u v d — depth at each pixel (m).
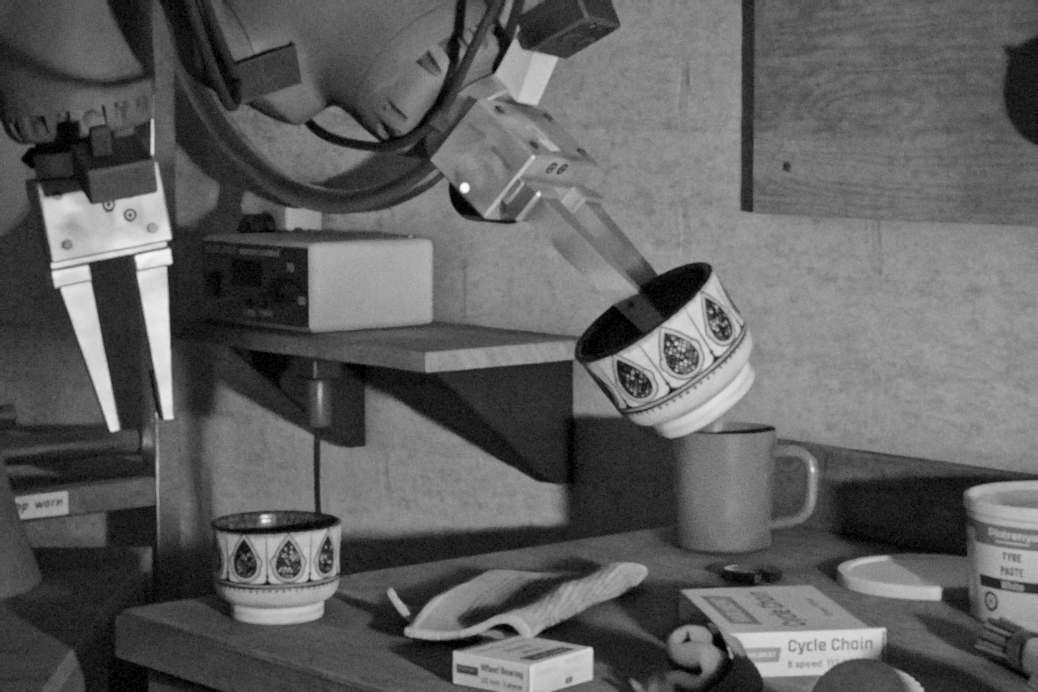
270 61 1.441
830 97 1.991
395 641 1.614
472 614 1.652
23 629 1.867
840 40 1.979
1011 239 1.885
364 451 2.537
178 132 2.769
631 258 1.413
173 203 2.705
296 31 1.443
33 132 1.530
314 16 1.437
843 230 2.016
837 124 1.987
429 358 2.125
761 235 2.087
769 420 2.093
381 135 1.450
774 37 2.034
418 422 2.465
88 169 1.467
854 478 1.994
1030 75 1.838
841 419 2.030
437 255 2.426
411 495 2.481
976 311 1.916
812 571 1.853
